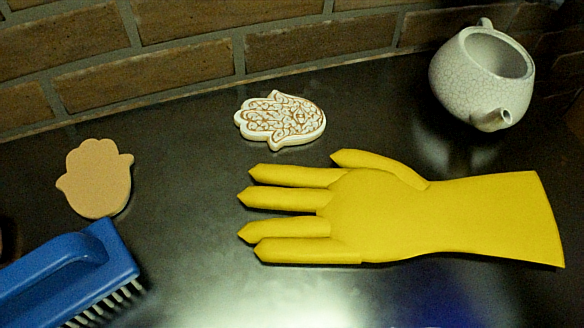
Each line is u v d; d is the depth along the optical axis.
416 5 0.437
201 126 0.401
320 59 0.462
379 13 0.431
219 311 0.287
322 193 0.337
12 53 0.310
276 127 0.391
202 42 0.385
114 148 0.367
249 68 0.432
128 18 0.333
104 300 0.271
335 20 0.419
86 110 0.397
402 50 0.495
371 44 0.466
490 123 0.348
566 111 0.859
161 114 0.410
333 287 0.302
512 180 0.357
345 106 0.427
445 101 0.396
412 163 0.382
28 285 0.221
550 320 0.282
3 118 0.361
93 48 0.342
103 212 0.323
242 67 0.432
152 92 0.410
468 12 0.469
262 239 0.311
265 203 0.332
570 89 0.782
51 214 0.329
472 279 0.307
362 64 0.474
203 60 0.401
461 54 0.371
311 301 0.295
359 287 0.303
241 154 0.381
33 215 0.327
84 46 0.337
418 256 0.320
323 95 0.436
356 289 0.302
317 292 0.299
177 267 0.307
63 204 0.337
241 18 0.376
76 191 0.335
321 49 0.446
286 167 0.356
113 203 0.329
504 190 0.347
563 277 0.306
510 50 0.410
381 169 0.357
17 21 0.291
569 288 0.300
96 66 0.360
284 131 0.388
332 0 0.396
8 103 0.349
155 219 0.333
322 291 0.300
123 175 0.348
